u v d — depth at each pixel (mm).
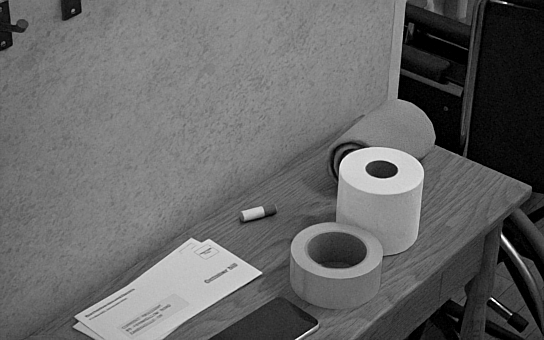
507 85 2154
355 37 1945
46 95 1463
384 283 1663
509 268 2517
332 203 1806
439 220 1779
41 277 1575
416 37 2371
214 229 1750
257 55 1761
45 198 1527
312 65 1880
